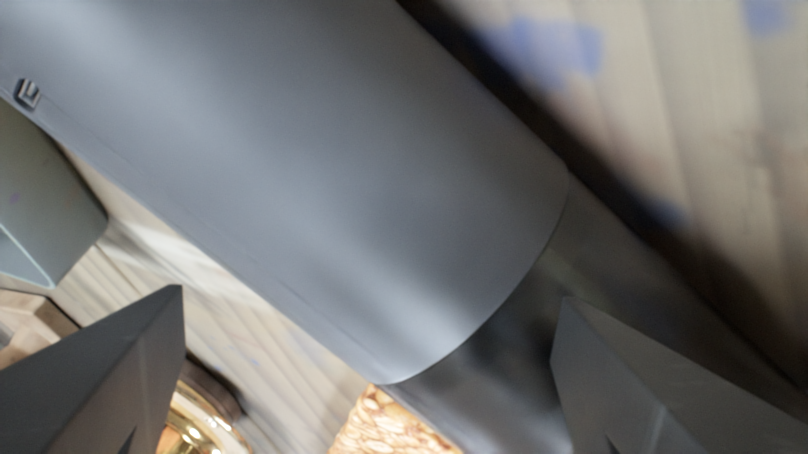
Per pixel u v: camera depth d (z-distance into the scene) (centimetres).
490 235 12.5
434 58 12.9
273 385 33.5
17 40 11.1
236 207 12.0
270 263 12.6
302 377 31.3
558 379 10.5
